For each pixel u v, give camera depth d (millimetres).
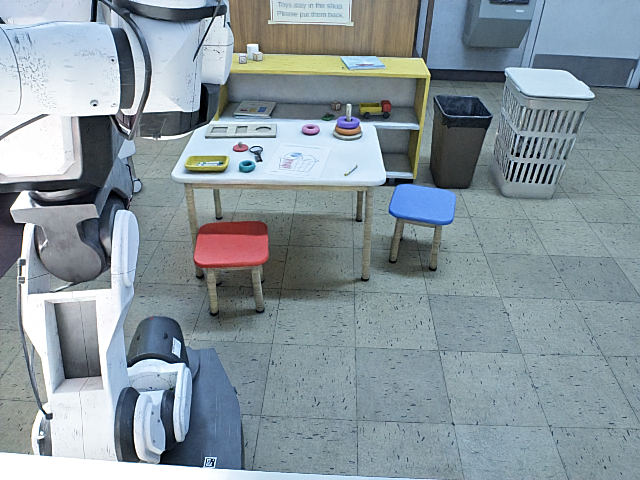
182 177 1758
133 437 810
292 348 1756
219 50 471
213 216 2465
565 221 2476
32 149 651
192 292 1994
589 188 2768
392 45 2575
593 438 1467
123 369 872
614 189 2764
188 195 1838
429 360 1718
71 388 795
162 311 1900
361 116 2621
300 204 2572
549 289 2039
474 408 1556
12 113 353
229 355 1724
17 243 2252
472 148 2573
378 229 2390
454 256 2219
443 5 4018
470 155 2600
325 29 2543
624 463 1398
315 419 1517
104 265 818
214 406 1354
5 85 329
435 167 2742
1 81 327
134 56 372
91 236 800
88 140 674
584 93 2310
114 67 362
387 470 1382
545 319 1892
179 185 2722
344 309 1926
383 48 2587
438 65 4309
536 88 2352
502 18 3685
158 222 2414
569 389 1618
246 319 1872
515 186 2618
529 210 2558
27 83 336
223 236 1839
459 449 1438
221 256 1738
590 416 1531
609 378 1656
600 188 2771
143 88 387
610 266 2173
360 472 1377
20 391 1577
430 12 3423
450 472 1378
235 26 2553
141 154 3041
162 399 1156
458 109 2757
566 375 1667
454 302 1967
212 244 1796
